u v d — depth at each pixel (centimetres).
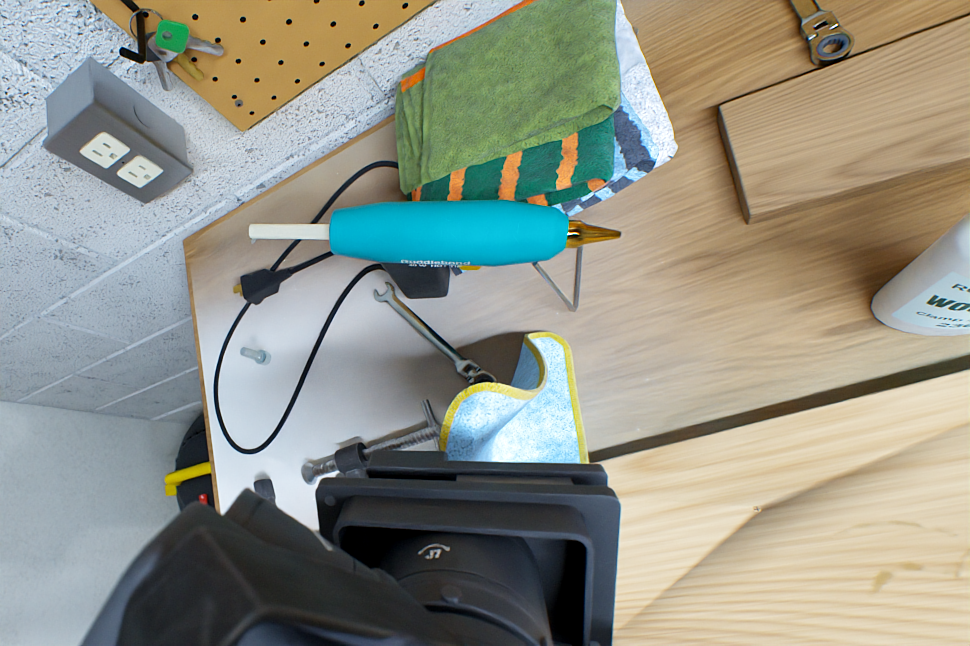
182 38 39.5
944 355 30.6
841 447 31.0
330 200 56.0
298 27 41.9
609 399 39.6
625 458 36.9
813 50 35.4
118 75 46.2
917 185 32.3
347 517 19.3
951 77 30.9
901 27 33.7
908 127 31.5
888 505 29.6
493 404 25.0
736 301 36.3
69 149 45.8
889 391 30.3
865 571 29.7
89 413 136.3
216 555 9.1
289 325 57.0
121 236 68.0
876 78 32.7
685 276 38.1
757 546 32.4
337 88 51.1
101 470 134.2
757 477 32.9
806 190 33.7
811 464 31.6
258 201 62.5
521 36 40.9
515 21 41.4
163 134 49.1
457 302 47.2
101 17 41.1
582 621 17.8
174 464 155.6
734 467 33.6
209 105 50.6
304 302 56.6
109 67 45.7
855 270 33.2
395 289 50.8
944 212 31.5
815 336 33.8
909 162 31.3
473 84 42.6
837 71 33.7
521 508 18.4
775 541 32.0
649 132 39.0
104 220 64.4
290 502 53.5
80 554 122.6
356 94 52.2
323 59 45.1
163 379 122.2
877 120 32.3
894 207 32.7
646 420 38.1
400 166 47.6
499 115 41.0
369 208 37.2
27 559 112.4
